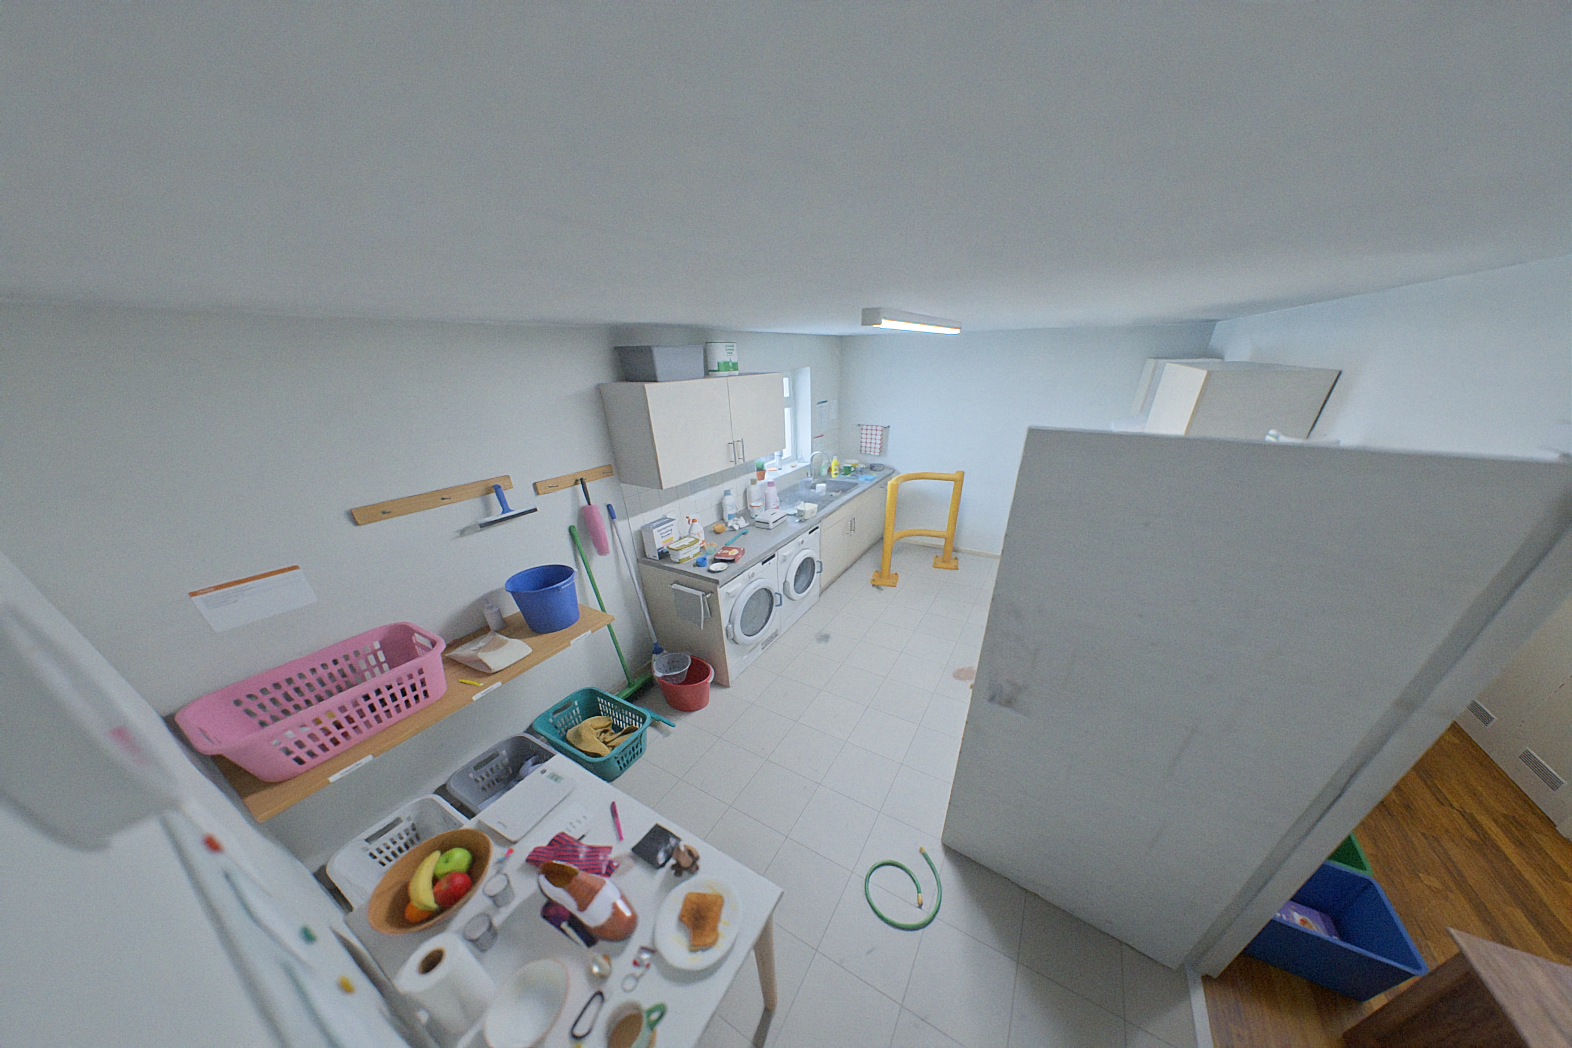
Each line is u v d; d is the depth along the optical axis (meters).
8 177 0.358
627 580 2.719
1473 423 0.918
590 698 2.550
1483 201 0.492
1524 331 0.859
